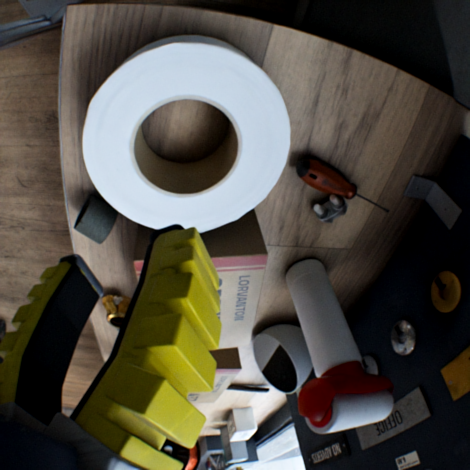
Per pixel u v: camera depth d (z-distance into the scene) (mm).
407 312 384
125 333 69
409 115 285
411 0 316
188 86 187
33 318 85
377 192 349
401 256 410
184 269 87
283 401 827
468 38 238
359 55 237
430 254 354
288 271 403
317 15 610
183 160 281
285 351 435
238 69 185
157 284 80
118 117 190
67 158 252
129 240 330
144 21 192
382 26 393
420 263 371
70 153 250
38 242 1073
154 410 51
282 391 466
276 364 463
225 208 258
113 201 233
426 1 288
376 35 411
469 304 282
